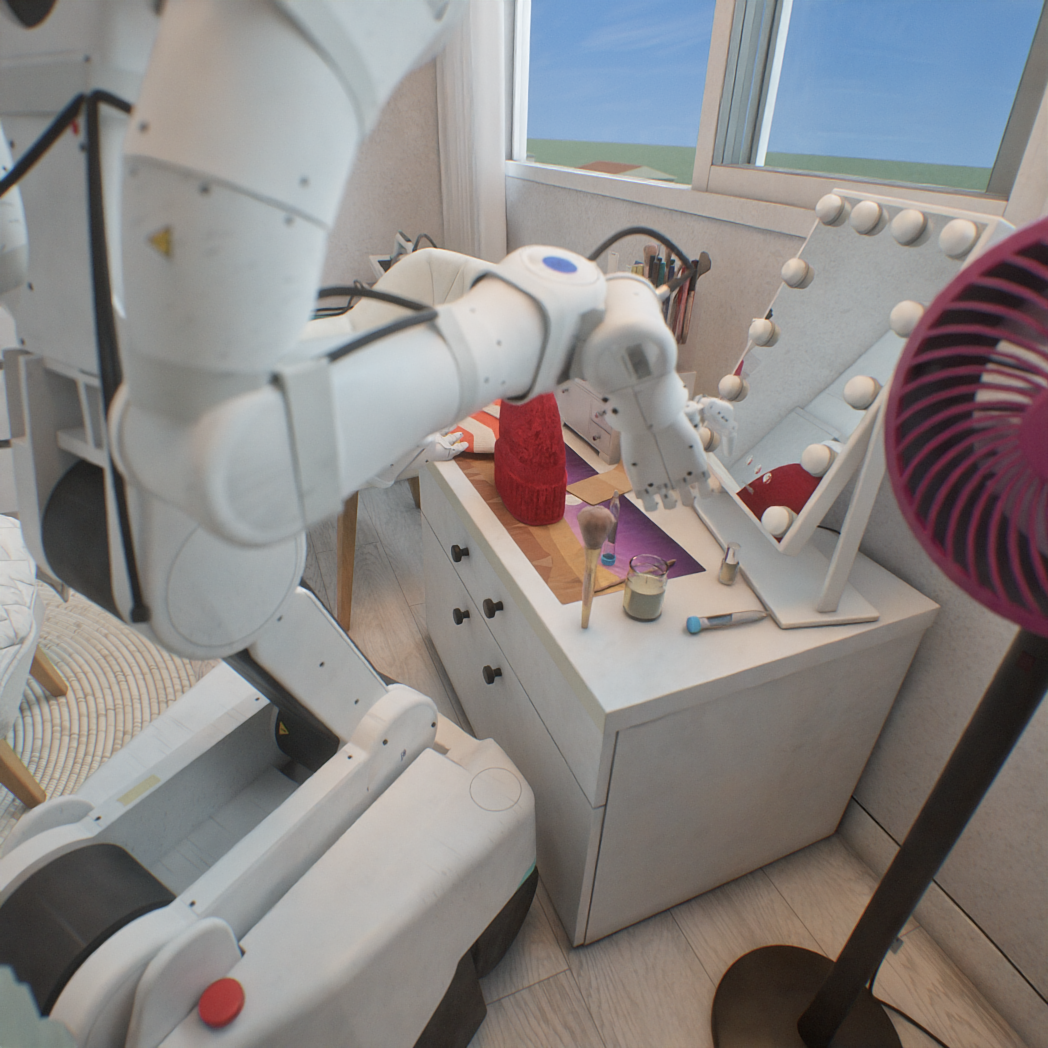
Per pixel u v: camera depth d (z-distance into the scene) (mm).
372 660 1577
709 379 1360
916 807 1059
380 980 688
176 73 264
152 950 586
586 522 770
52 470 542
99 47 374
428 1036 781
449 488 1193
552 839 1020
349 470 380
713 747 881
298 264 305
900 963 1021
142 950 579
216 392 304
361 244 2438
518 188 2035
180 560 496
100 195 385
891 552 1025
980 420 425
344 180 319
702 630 868
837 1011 831
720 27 1168
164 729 902
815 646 848
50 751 1305
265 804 854
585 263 544
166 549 483
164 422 317
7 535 1173
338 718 783
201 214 273
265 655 650
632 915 1039
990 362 489
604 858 913
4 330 1732
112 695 1441
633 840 920
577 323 535
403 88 2245
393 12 297
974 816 963
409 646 1623
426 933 731
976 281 415
